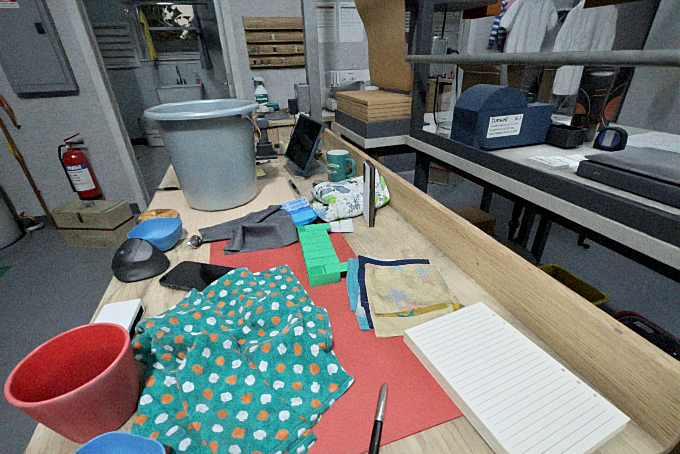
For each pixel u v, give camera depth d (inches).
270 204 36.67
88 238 89.88
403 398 15.45
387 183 34.88
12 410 48.90
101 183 103.78
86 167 96.09
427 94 222.60
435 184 127.29
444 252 26.53
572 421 13.56
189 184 33.64
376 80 55.84
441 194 118.15
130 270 24.40
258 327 18.89
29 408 11.89
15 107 88.98
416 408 15.00
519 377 15.45
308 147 43.30
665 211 23.59
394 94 51.14
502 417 13.73
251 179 36.29
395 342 18.47
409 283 22.31
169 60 189.82
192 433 13.63
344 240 28.83
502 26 108.84
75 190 98.55
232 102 37.90
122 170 103.97
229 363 16.41
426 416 14.65
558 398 14.49
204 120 29.95
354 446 13.62
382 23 47.94
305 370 16.18
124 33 178.41
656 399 13.29
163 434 14.02
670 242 19.74
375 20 49.65
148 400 15.26
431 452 13.45
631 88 137.02
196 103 37.59
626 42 142.36
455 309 19.74
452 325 18.50
